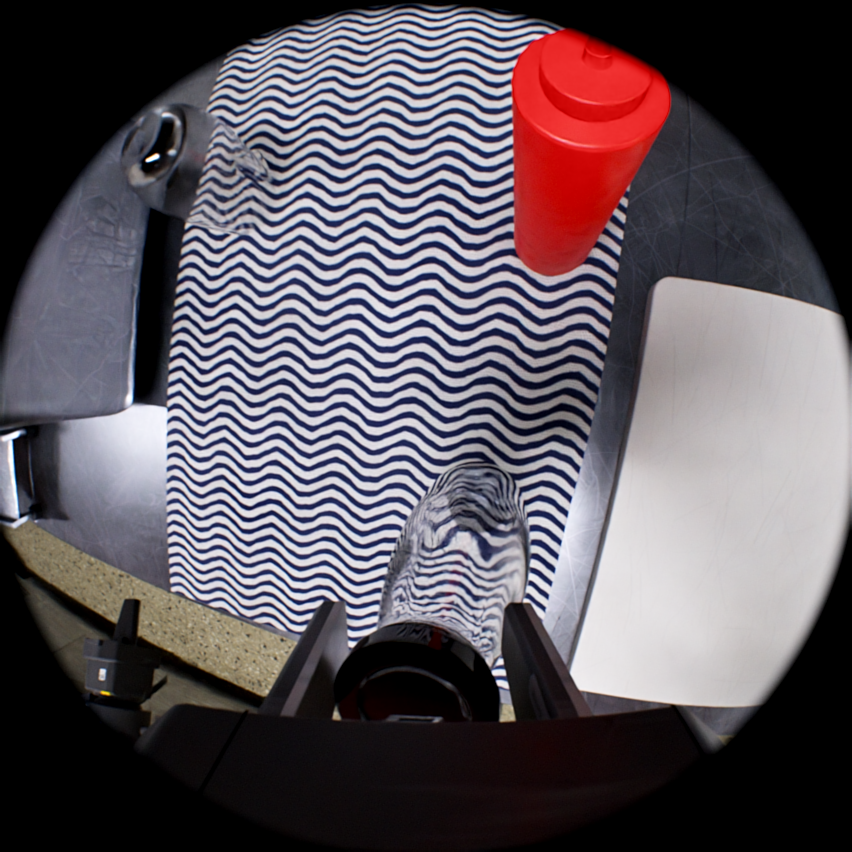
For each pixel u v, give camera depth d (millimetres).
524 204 176
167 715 56
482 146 260
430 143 267
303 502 333
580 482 279
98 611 1747
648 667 271
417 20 253
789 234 220
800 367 221
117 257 286
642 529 260
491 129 256
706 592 254
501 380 280
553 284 263
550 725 57
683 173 233
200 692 1535
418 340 290
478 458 292
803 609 237
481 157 261
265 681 1522
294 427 325
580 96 99
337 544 331
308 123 286
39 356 239
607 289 256
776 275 228
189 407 348
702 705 265
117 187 265
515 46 242
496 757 51
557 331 267
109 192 259
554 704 74
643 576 264
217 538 361
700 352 236
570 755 51
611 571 269
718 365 234
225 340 329
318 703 87
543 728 56
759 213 224
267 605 359
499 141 256
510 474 288
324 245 297
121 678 374
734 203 227
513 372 278
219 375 335
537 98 111
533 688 82
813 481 227
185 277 331
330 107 280
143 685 408
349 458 317
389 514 316
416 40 256
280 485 336
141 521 387
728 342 231
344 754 52
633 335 257
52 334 246
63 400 266
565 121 110
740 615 250
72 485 410
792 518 234
